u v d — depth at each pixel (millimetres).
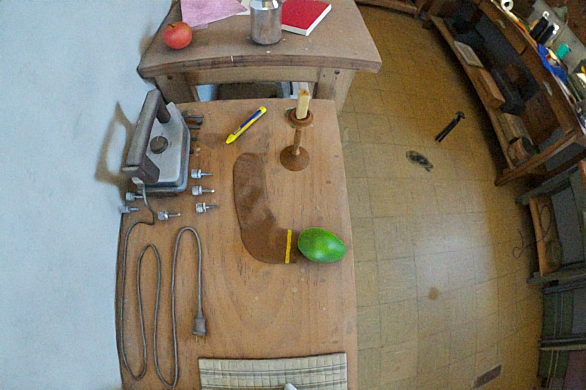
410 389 946
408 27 1941
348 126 1433
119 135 416
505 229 1274
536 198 1198
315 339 379
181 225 431
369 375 981
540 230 1116
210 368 340
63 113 245
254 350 367
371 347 1033
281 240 431
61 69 217
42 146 210
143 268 399
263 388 334
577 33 529
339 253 393
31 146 189
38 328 167
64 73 226
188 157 455
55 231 241
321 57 466
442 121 1519
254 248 424
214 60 457
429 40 1899
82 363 232
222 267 412
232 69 533
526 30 809
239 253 422
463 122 1542
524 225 1293
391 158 1379
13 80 130
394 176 1341
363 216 1253
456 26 1705
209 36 474
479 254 1210
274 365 350
